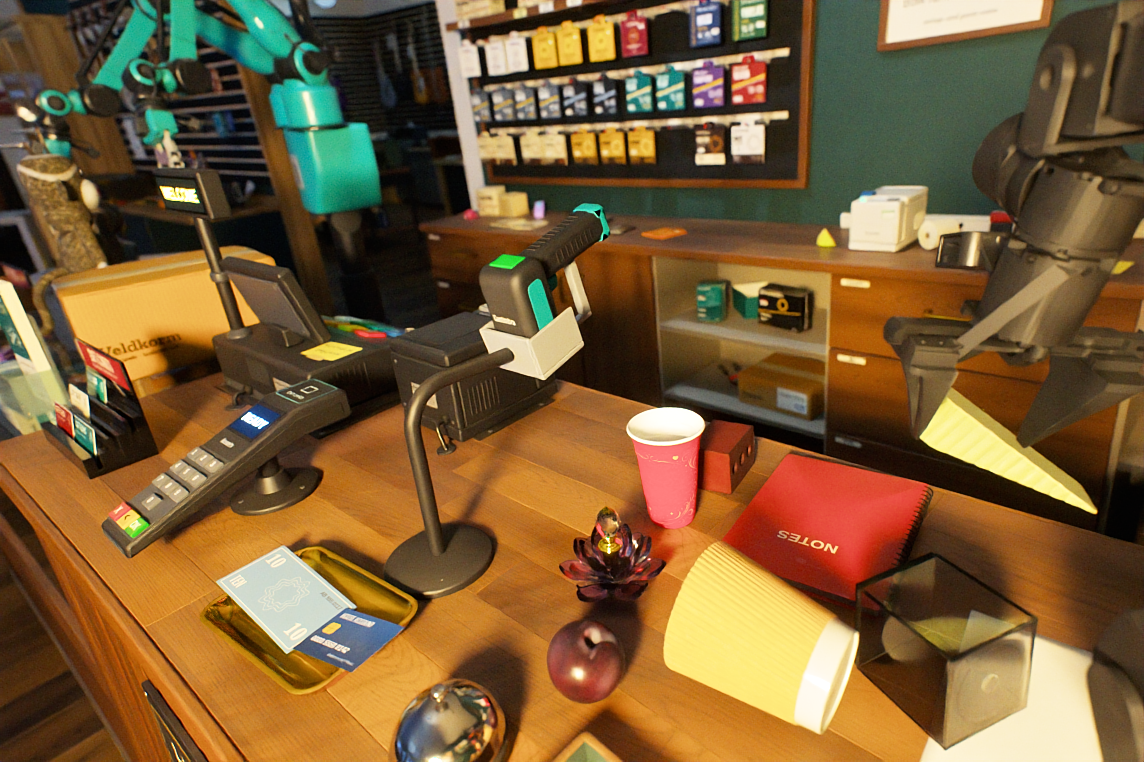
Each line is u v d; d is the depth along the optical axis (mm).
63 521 879
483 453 922
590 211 766
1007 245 460
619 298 2363
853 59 1994
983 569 633
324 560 726
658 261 2243
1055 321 447
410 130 9744
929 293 1672
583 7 2394
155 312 1322
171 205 1143
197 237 4823
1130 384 469
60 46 5468
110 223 1923
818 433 2036
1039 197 432
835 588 608
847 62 2006
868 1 1924
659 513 721
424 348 935
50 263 4987
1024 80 1757
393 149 7078
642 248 2202
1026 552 649
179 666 626
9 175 7776
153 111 1691
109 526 780
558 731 518
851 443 1949
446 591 665
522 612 635
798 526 691
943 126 1900
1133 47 350
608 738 508
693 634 498
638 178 2611
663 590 642
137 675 886
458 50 2855
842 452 1979
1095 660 401
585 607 632
